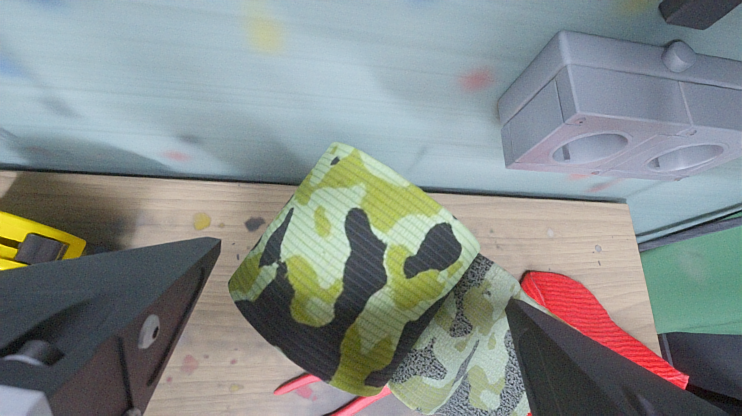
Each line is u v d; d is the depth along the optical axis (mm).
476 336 115
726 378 994
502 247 416
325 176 98
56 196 342
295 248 92
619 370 86
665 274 700
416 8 188
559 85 199
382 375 96
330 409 333
